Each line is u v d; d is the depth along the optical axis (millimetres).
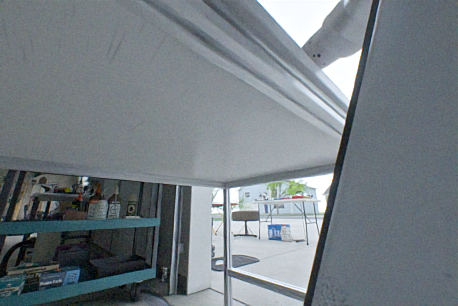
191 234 1386
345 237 85
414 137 75
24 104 333
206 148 572
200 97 319
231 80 278
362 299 77
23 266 1036
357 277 79
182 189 1583
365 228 80
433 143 71
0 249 1078
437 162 69
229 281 1082
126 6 142
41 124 408
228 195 1228
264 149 587
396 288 70
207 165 777
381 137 83
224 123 413
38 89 294
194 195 1480
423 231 68
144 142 518
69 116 376
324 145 557
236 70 208
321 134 477
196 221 1438
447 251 63
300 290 772
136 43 216
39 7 177
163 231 1685
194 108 352
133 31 202
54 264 1117
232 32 169
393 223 74
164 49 224
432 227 67
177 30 161
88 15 185
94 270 1097
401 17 86
